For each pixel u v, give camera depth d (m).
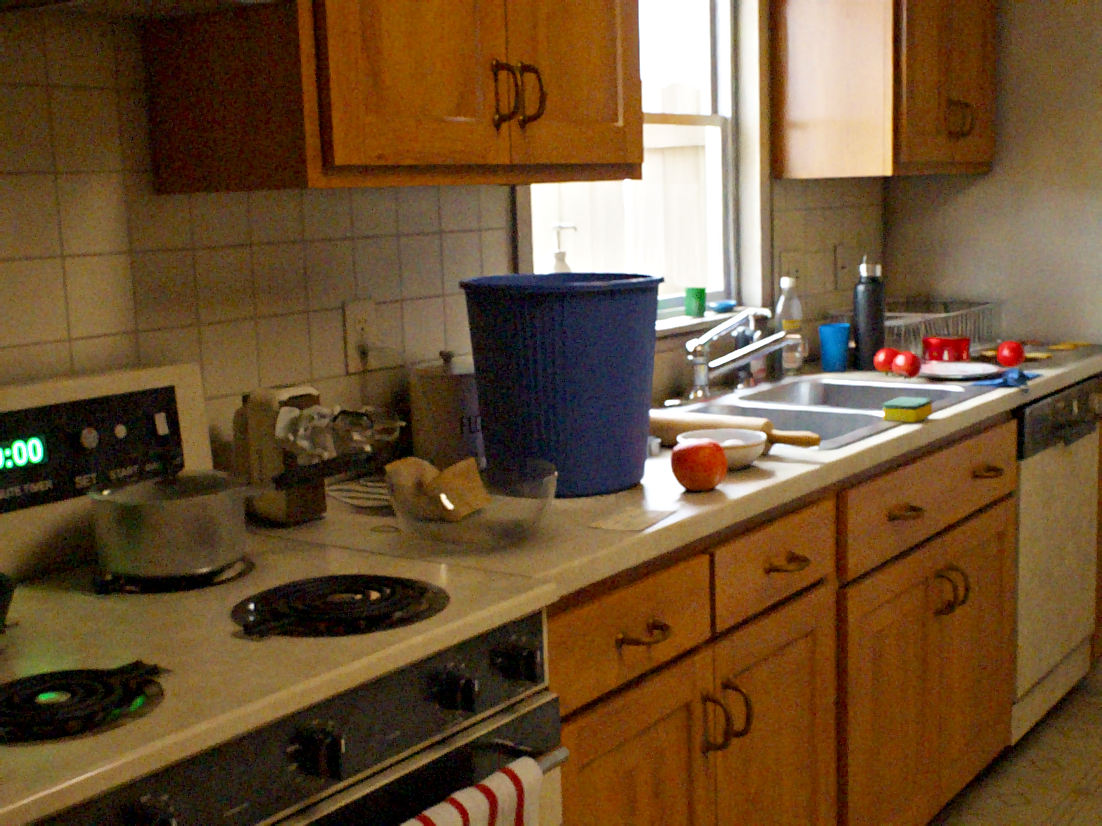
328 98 1.804
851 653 2.452
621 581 1.887
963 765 2.945
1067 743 3.498
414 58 1.923
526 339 2.058
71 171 1.872
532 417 2.084
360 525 1.987
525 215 2.657
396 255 2.386
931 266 3.927
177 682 1.358
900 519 2.542
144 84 1.957
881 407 3.198
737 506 2.080
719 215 3.397
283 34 1.796
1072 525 3.462
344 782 1.416
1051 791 3.228
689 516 1.977
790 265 3.533
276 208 2.165
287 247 2.188
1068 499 3.422
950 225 3.880
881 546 2.528
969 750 2.978
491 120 2.061
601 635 1.818
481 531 1.927
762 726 2.201
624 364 2.090
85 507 1.820
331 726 1.394
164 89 1.938
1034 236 3.754
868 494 2.467
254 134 1.850
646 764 1.929
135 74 1.944
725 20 3.347
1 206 1.794
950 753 2.878
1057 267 3.731
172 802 1.240
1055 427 3.283
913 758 2.719
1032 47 3.688
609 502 2.080
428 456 2.327
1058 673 3.479
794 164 3.409
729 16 3.343
